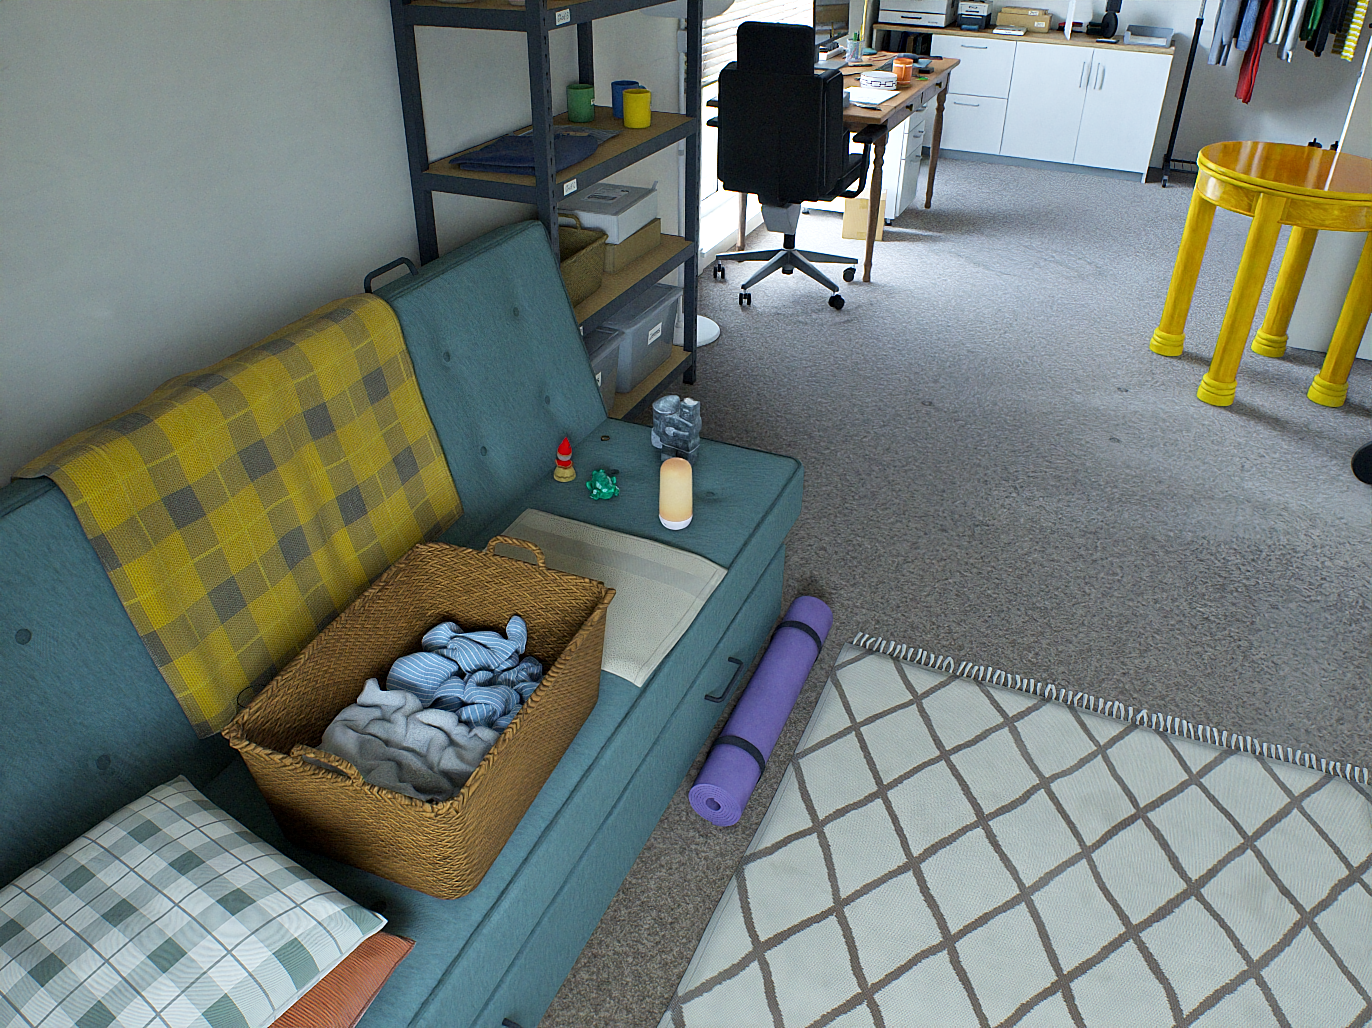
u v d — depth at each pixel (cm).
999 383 352.6
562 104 310.5
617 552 189.0
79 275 175.8
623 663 163.0
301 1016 102.4
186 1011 90.8
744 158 378.9
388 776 128.4
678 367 333.8
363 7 224.0
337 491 164.5
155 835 106.5
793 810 192.6
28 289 167.5
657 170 382.6
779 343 379.5
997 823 190.0
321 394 161.6
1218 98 586.3
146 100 179.8
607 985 162.3
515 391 207.6
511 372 206.9
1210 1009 157.5
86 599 128.1
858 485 294.1
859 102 393.7
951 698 218.7
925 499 288.0
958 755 204.6
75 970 91.8
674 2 310.9
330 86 220.7
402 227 254.7
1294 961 164.4
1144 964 164.6
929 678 224.0
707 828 189.5
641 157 274.8
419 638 160.3
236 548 146.9
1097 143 582.1
